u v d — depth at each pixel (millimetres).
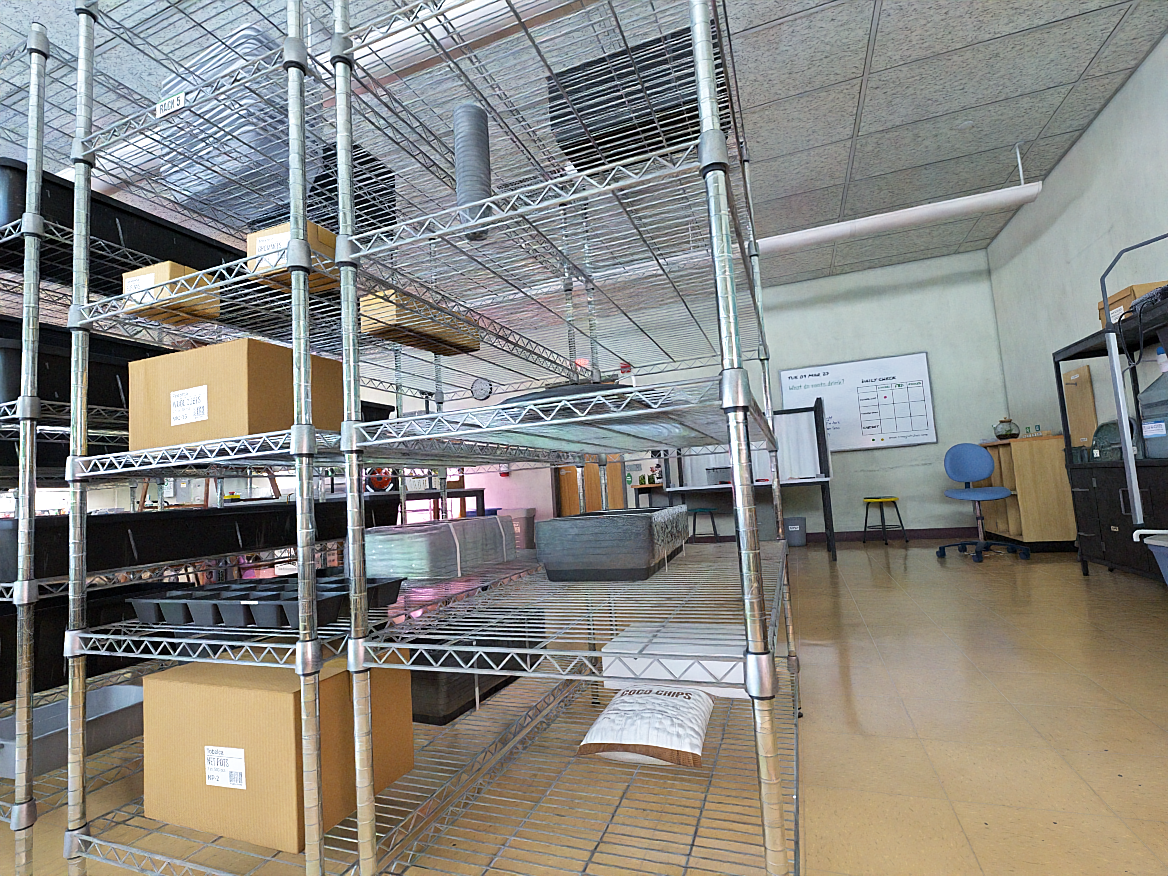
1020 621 2544
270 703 935
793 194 4351
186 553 1490
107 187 2961
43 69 1233
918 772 1344
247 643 871
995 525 5027
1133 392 3391
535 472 7356
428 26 2124
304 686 825
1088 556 3351
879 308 6016
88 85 1132
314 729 824
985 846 1065
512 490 7461
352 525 842
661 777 1407
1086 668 1923
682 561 1470
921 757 1413
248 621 988
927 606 2941
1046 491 4377
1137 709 1586
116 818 1374
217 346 1053
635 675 678
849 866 1039
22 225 1183
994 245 5481
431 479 3919
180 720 1013
